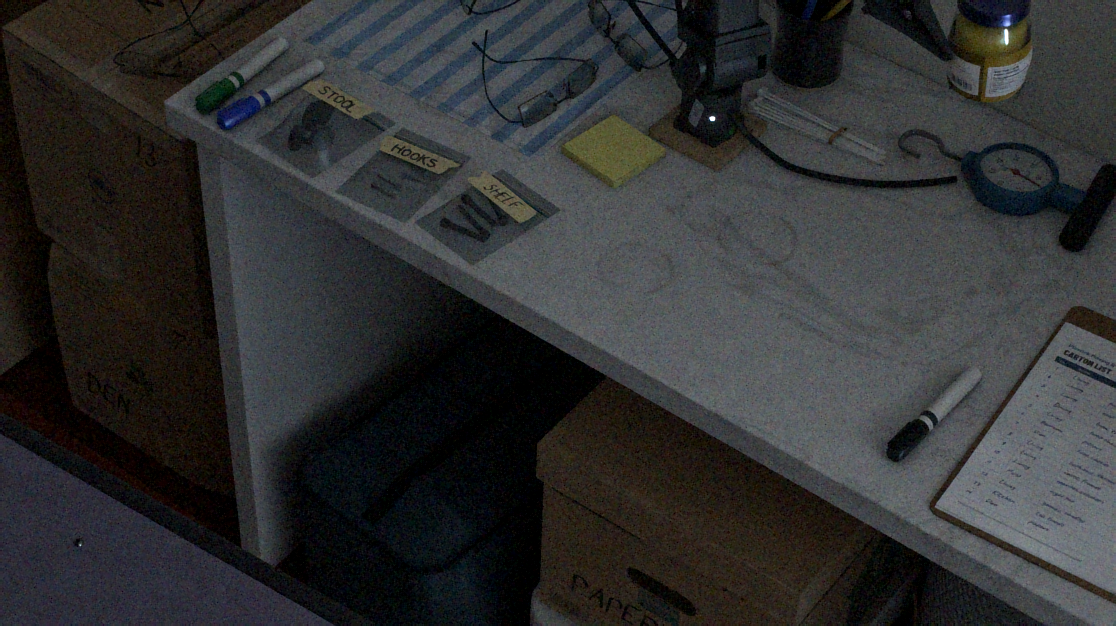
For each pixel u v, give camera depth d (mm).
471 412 2717
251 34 2613
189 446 2899
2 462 1578
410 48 2375
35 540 1528
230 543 1527
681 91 2339
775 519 2265
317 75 2339
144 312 2771
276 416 2692
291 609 1493
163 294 2692
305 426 2760
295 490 2814
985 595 2269
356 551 2640
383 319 2797
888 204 2222
